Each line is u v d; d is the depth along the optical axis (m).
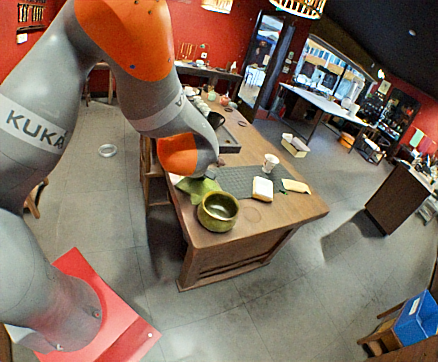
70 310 0.301
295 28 3.386
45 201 1.274
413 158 2.012
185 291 1.138
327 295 1.320
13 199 0.203
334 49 3.983
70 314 0.300
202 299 1.132
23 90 0.141
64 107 0.190
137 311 0.958
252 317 1.102
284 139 3.227
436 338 0.435
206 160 0.523
